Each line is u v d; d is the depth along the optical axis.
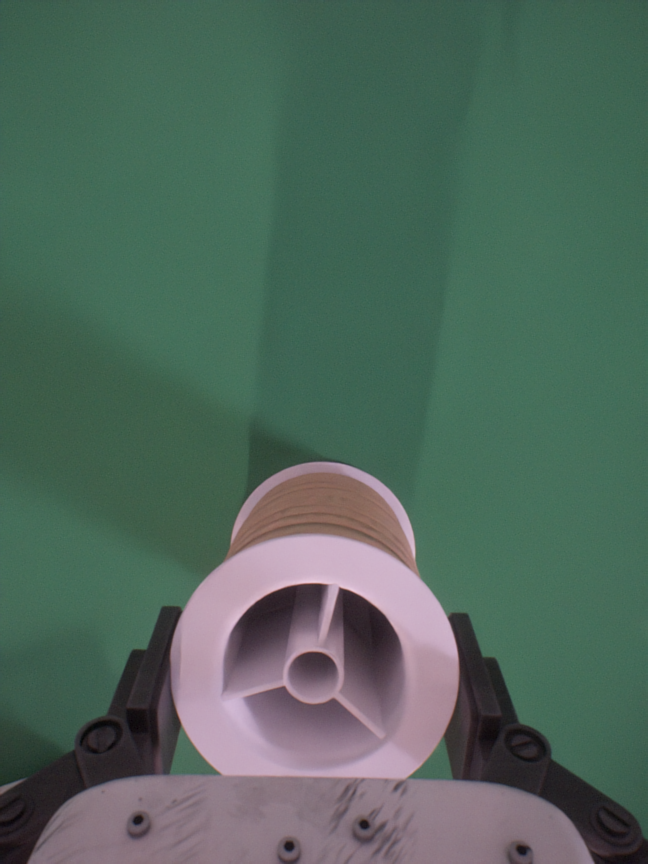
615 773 0.271
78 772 0.142
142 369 0.253
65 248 0.248
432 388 0.251
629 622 0.262
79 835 0.110
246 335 0.250
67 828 0.111
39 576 0.266
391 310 0.248
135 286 0.249
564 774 0.146
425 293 0.246
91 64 0.239
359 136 0.239
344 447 0.255
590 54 0.233
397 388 0.252
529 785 0.137
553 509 0.256
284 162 0.241
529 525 0.258
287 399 0.253
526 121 0.237
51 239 0.248
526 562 0.260
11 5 0.237
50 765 0.144
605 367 0.248
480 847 0.109
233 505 0.260
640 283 0.244
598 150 0.238
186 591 0.265
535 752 0.145
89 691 0.273
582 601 0.261
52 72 0.239
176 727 0.175
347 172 0.241
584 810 0.138
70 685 0.272
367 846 0.109
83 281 0.249
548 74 0.235
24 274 0.250
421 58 0.235
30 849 0.132
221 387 0.254
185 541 0.262
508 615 0.263
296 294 0.248
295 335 0.250
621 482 0.254
